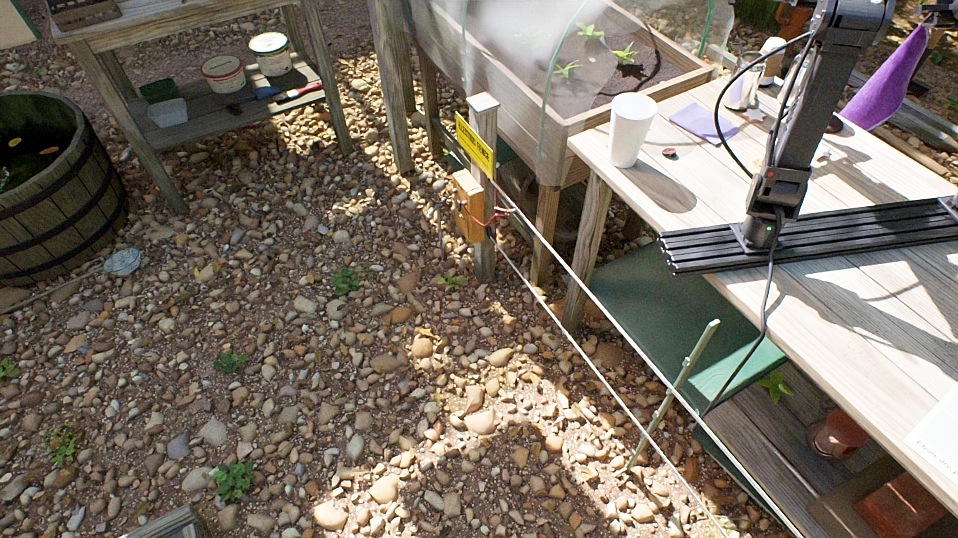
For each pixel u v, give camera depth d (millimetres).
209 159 2401
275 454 1581
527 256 2032
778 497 1255
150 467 1544
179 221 2147
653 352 1488
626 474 1532
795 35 2729
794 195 906
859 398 842
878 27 757
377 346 1801
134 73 2806
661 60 1565
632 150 1134
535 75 1525
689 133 1249
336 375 1719
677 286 1626
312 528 1456
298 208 2181
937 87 2635
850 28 767
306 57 2366
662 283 1634
